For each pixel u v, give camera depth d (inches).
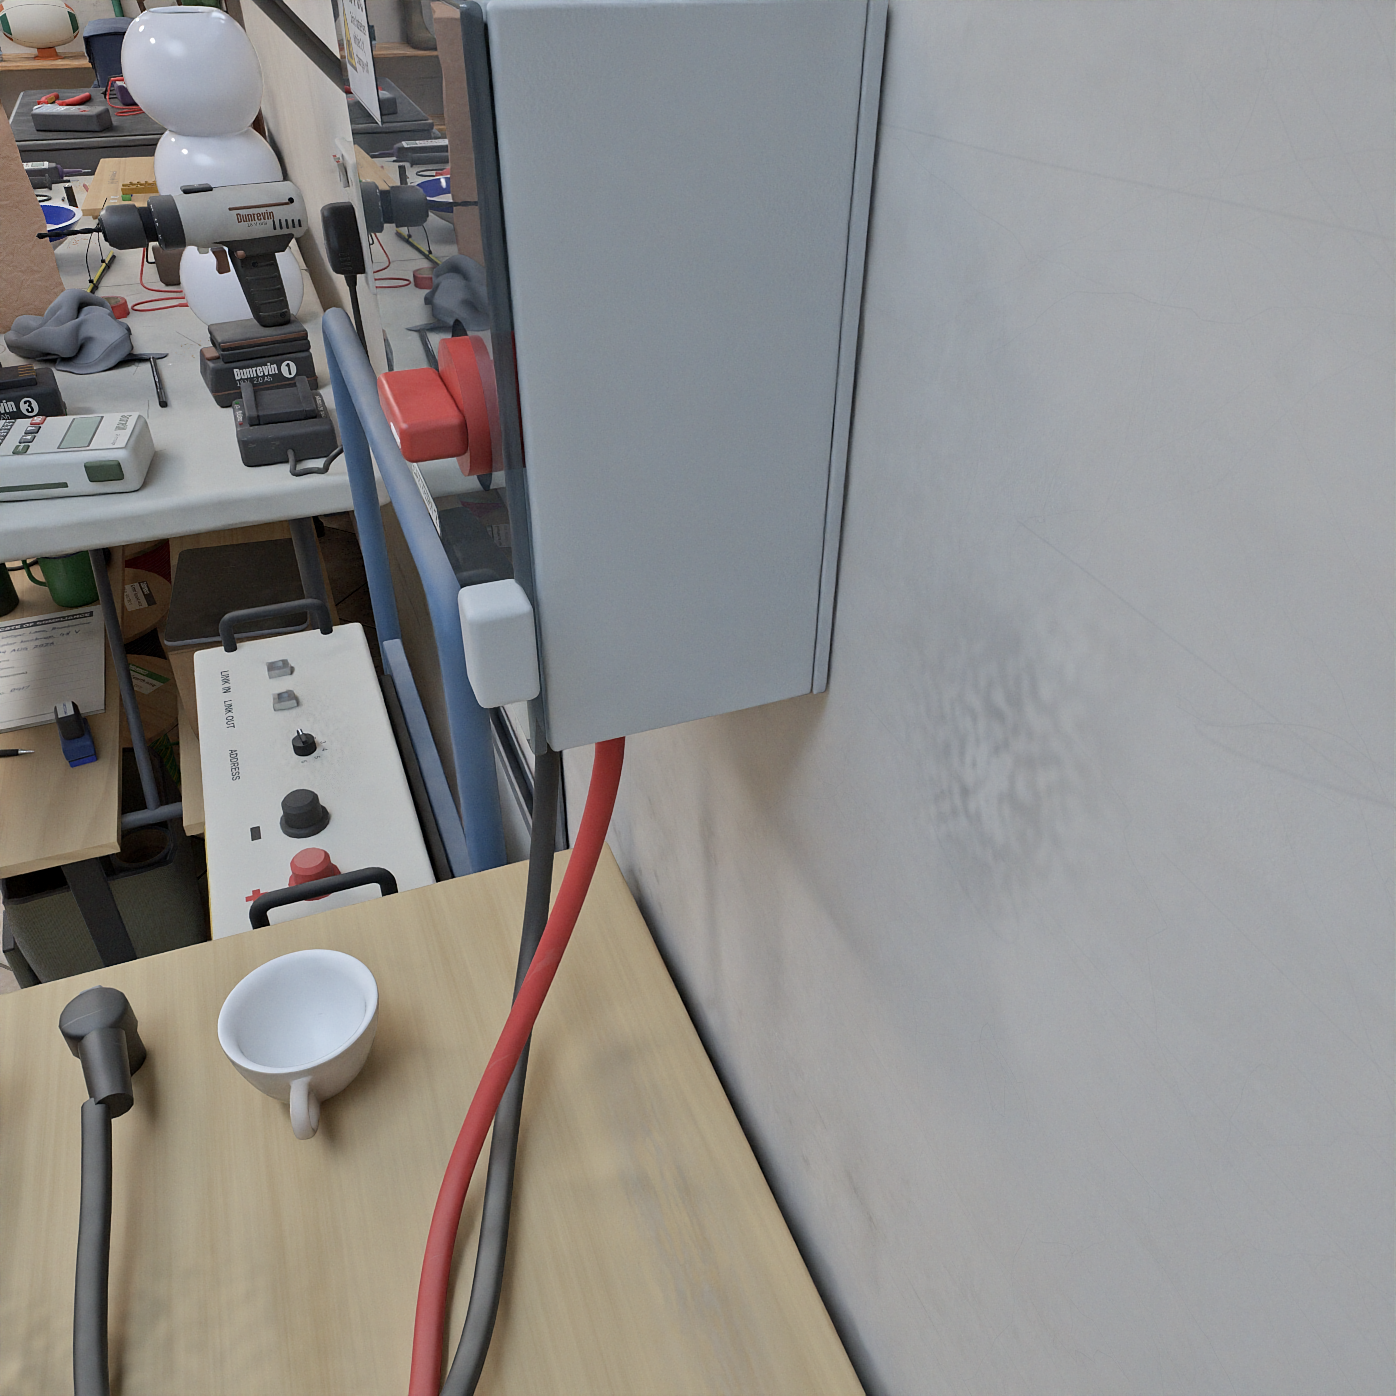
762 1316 19.25
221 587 62.01
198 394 55.89
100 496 47.13
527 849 46.10
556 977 24.92
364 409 33.82
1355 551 7.34
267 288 53.47
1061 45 8.88
